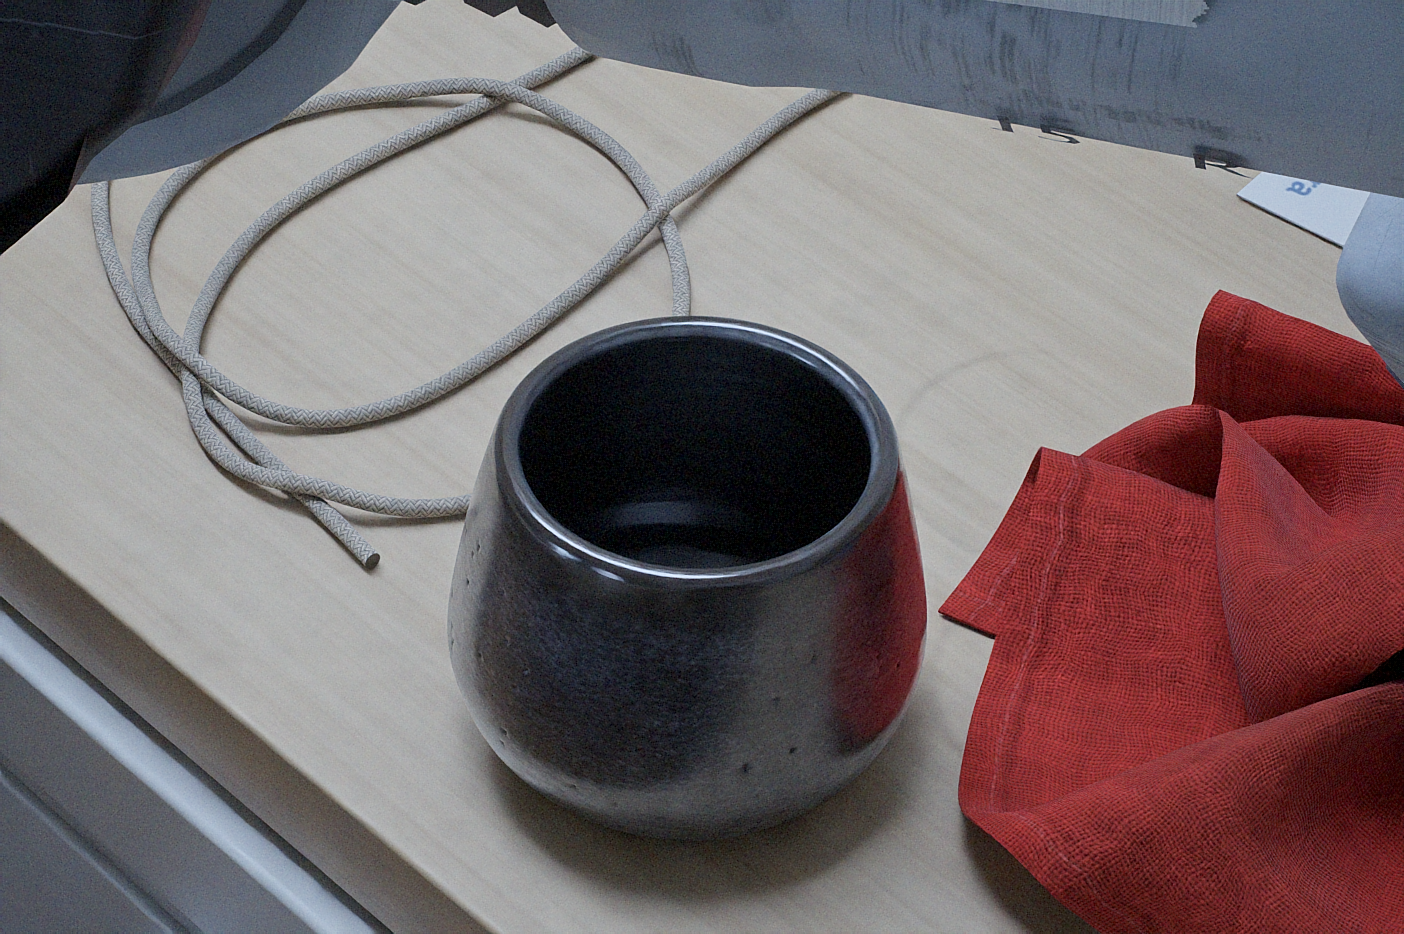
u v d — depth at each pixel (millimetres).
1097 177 815
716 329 669
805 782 649
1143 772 649
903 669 656
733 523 707
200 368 745
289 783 686
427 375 760
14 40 154
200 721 702
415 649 703
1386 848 667
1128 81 166
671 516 707
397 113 824
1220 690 698
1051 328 777
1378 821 669
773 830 672
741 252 793
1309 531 707
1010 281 788
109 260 778
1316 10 160
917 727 692
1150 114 172
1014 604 705
